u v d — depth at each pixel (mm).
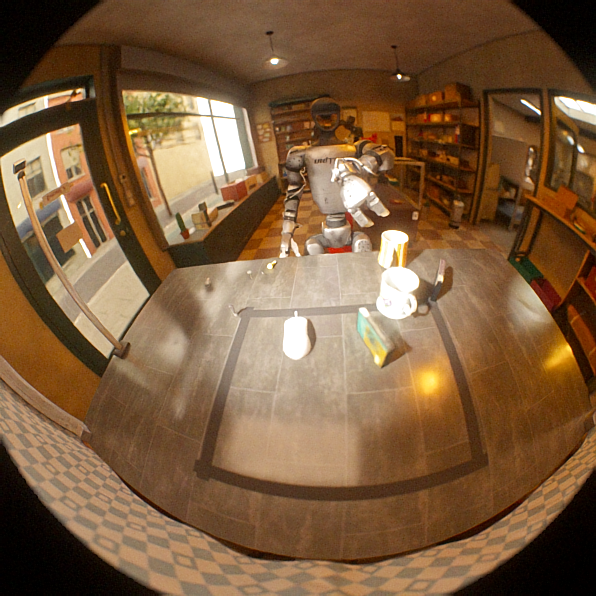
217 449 245
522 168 1397
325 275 592
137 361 401
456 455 172
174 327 497
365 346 389
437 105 1963
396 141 1585
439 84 1808
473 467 140
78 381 582
